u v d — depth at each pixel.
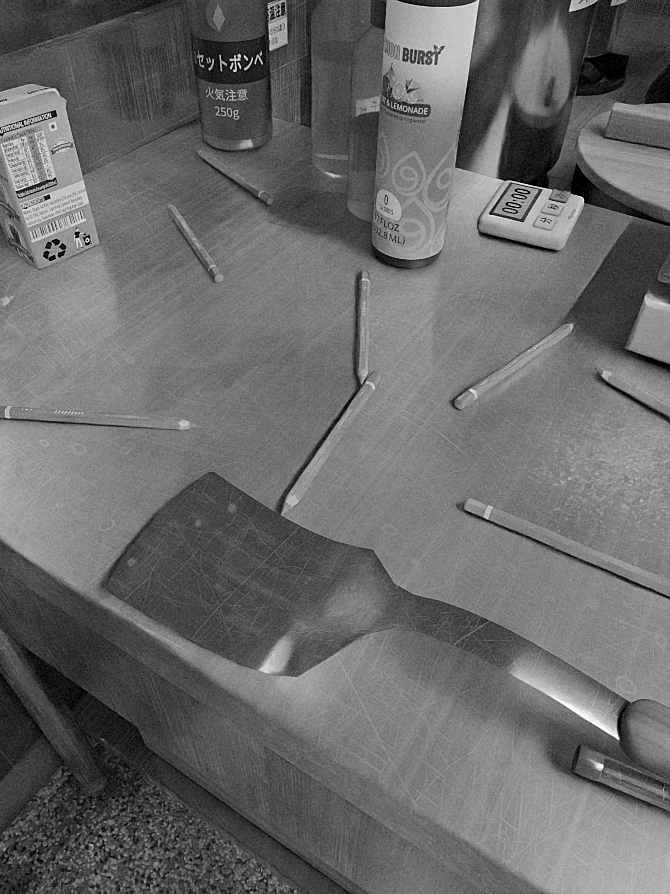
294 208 0.566
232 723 0.310
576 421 0.398
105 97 0.584
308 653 0.282
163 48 0.616
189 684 0.308
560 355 0.440
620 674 0.292
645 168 0.712
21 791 0.962
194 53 0.591
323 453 0.366
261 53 0.589
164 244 0.523
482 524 0.345
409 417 0.397
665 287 0.416
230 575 0.317
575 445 0.385
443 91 0.417
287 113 0.822
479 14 0.666
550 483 0.365
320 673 0.289
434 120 0.428
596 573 0.326
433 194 0.465
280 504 0.351
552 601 0.315
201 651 0.295
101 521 0.342
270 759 0.323
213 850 0.954
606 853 0.245
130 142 0.626
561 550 0.331
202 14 0.559
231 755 0.357
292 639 0.292
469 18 0.395
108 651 0.362
